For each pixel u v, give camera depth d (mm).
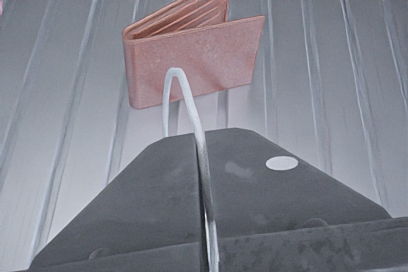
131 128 387
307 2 497
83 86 408
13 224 336
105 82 411
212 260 147
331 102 415
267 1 501
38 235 339
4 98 395
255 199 99
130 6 466
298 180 105
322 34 461
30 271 74
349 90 424
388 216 87
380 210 89
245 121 398
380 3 492
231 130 142
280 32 459
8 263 321
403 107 418
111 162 380
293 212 92
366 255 66
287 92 418
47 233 346
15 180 355
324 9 482
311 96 418
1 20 452
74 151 372
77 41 436
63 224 338
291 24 466
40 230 343
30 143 373
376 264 63
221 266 68
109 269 71
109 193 112
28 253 325
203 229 109
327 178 104
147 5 468
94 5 470
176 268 69
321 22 471
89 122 388
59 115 389
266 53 459
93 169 364
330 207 92
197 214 96
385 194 370
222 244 73
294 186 103
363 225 73
